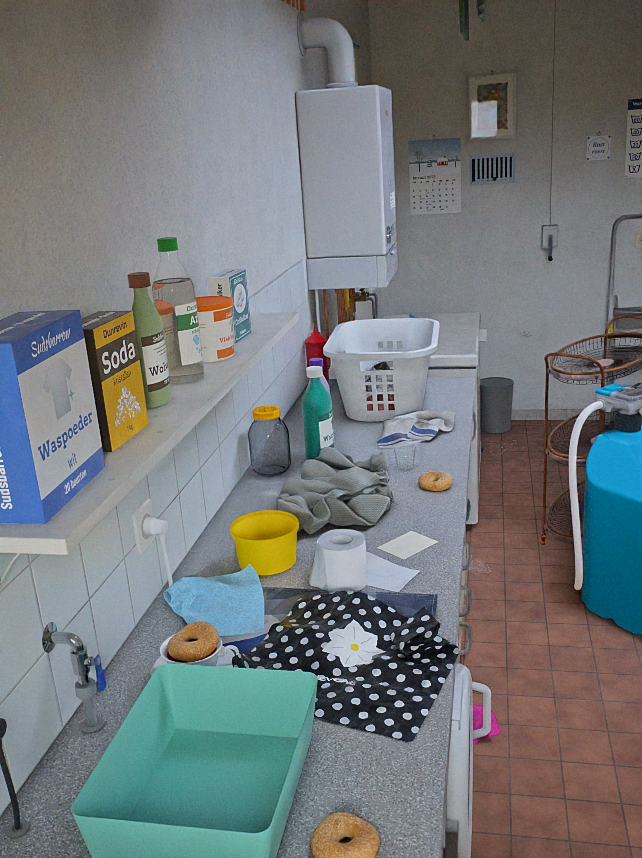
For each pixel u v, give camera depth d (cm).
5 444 101.7
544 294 508.9
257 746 130.0
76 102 142.5
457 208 501.1
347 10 406.0
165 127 181.1
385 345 304.9
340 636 152.6
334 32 302.3
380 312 525.6
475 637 313.2
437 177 497.4
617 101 466.5
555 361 521.2
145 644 159.2
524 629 316.0
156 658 154.6
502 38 466.7
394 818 114.9
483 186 494.7
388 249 319.5
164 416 143.1
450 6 466.3
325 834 109.6
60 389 108.8
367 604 160.1
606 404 313.6
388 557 185.1
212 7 211.3
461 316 440.2
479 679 289.4
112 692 145.8
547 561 363.3
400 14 472.3
